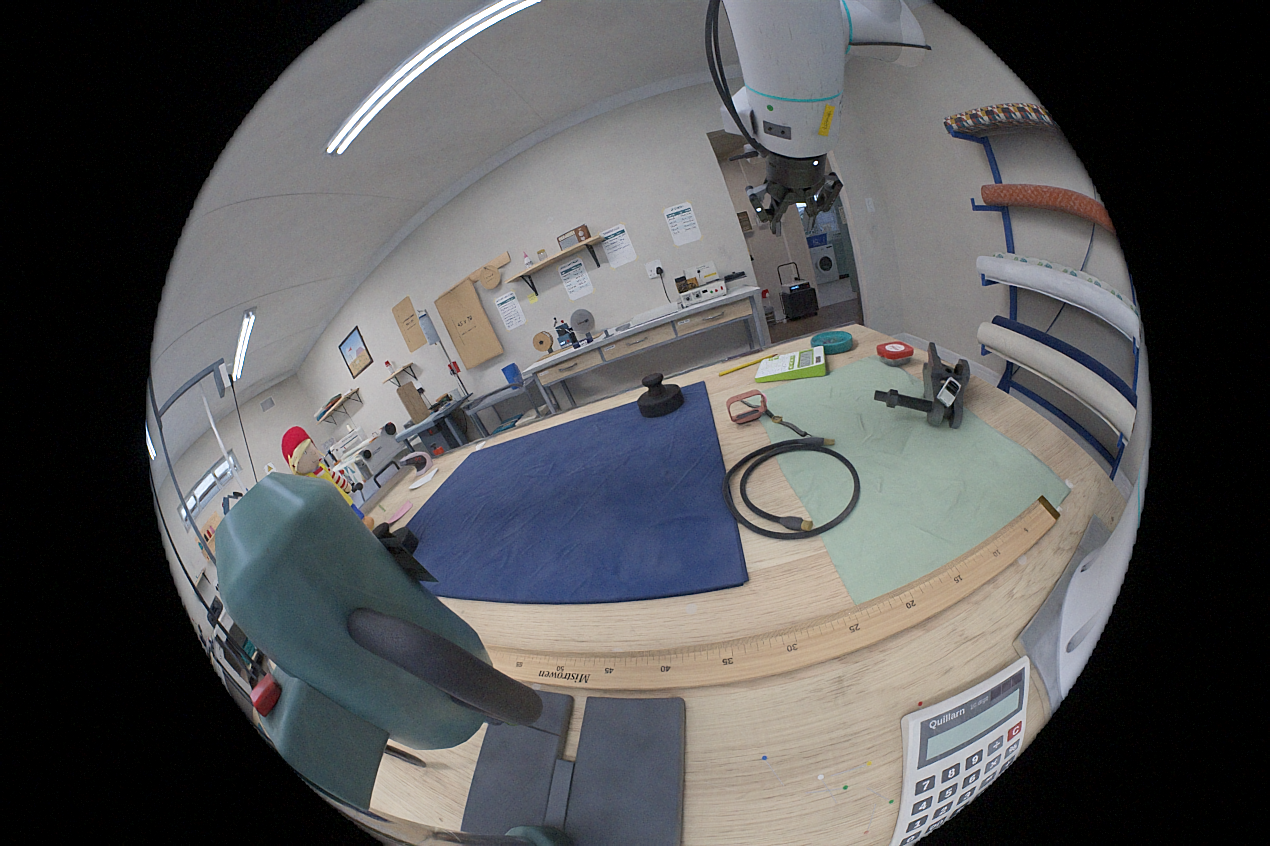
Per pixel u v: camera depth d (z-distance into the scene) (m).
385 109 0.602
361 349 2.467
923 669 0.107
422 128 0.921
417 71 0.476
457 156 1.390
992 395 0.268
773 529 0.283
